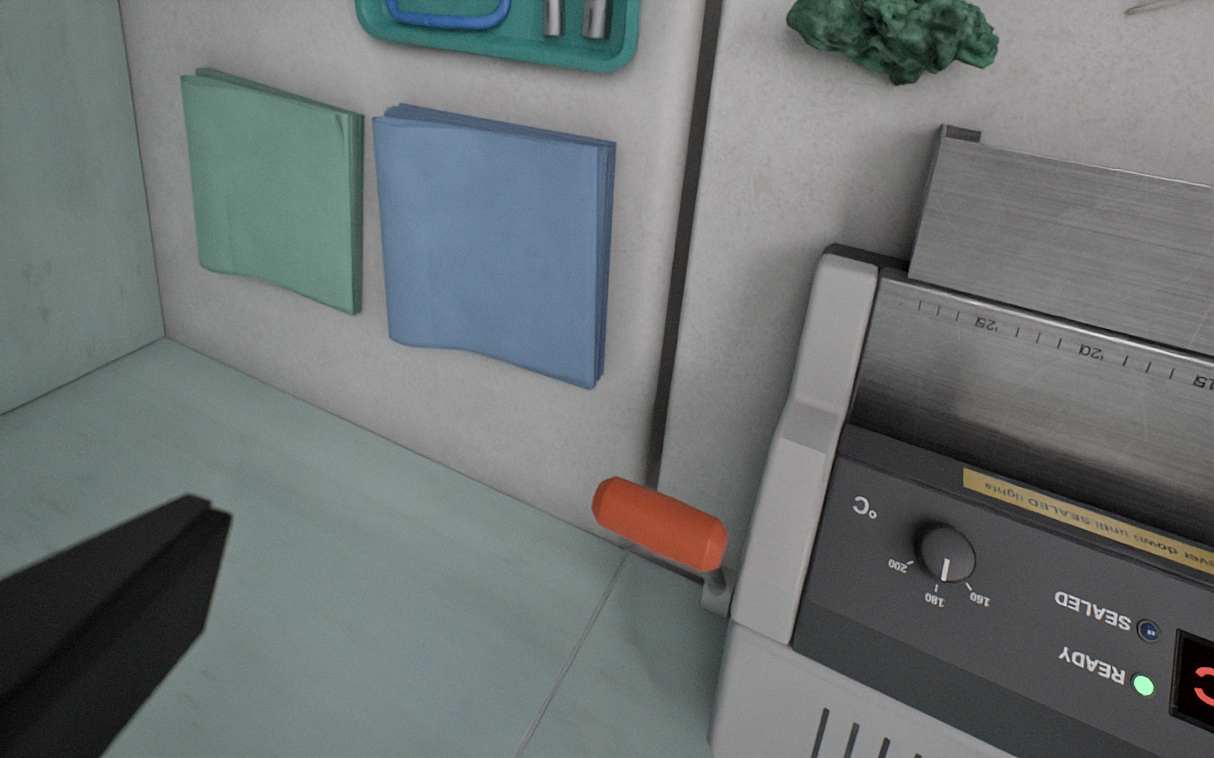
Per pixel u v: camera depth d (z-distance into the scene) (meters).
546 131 0.539
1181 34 0.361
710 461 0.557
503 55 0.515
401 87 0.593
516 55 0.510
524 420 0.633
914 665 0.353
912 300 0.408
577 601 0.568
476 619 0.547
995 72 0.401
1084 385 0.380
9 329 0.697
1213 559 0.346
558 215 0.529
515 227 0.550
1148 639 0.326
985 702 0.341
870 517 0.377
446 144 0.546
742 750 0.418
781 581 0.377
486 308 0.585
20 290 0.699
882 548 0.370
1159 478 0.376
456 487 0.670
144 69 0.737
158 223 0.800
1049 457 0.397
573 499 0.632
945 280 0.397
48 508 0.610
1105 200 0.353
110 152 0.749
